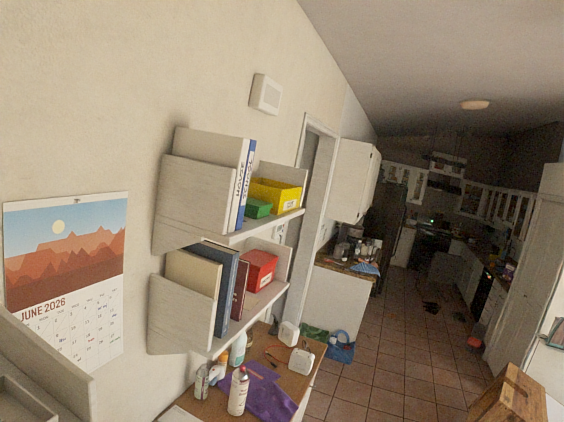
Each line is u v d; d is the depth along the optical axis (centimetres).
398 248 651.4
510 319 297.9
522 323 268.8
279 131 151.1
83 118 54.2
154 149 76.2
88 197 59.5
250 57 108.3
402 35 165.0
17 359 39.0
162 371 99.5
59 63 46.0
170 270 89.3
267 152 143.8
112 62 56.7
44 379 36.7
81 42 48.6
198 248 87.9
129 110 65.0
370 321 396.4
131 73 62.4
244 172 79.0
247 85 111.8
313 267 313.4
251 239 142.7
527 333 253.4
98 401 71.1
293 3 128.6
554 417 190.1
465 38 159.0
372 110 397.3
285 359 154.4
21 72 40.6
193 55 80.0
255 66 113.4
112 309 71.8
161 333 86.1
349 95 290.6
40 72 43.3
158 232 82.2
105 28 52.3
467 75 227.4
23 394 33.5
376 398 249.4
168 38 69.3
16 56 39.3
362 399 246.5
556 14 122.7
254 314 107.2
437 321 420.9
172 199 79.5
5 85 39.0
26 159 44.9
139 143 70.8
